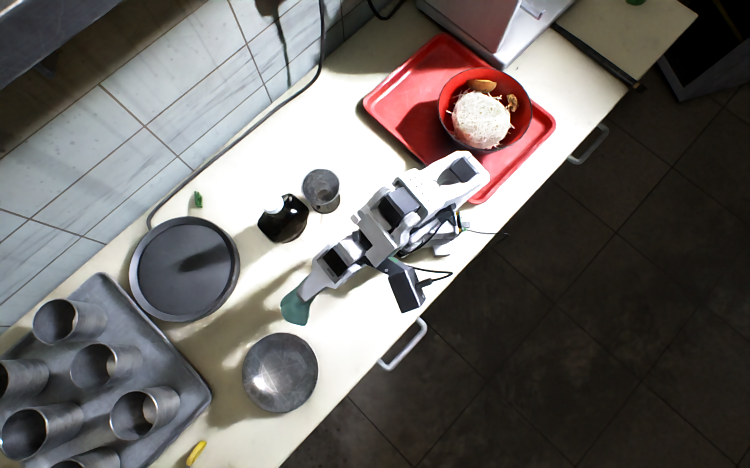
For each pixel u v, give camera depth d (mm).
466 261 665
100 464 548
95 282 651
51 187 522
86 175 551
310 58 744
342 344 633
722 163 1620
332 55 768
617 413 1386
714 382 1410
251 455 593
